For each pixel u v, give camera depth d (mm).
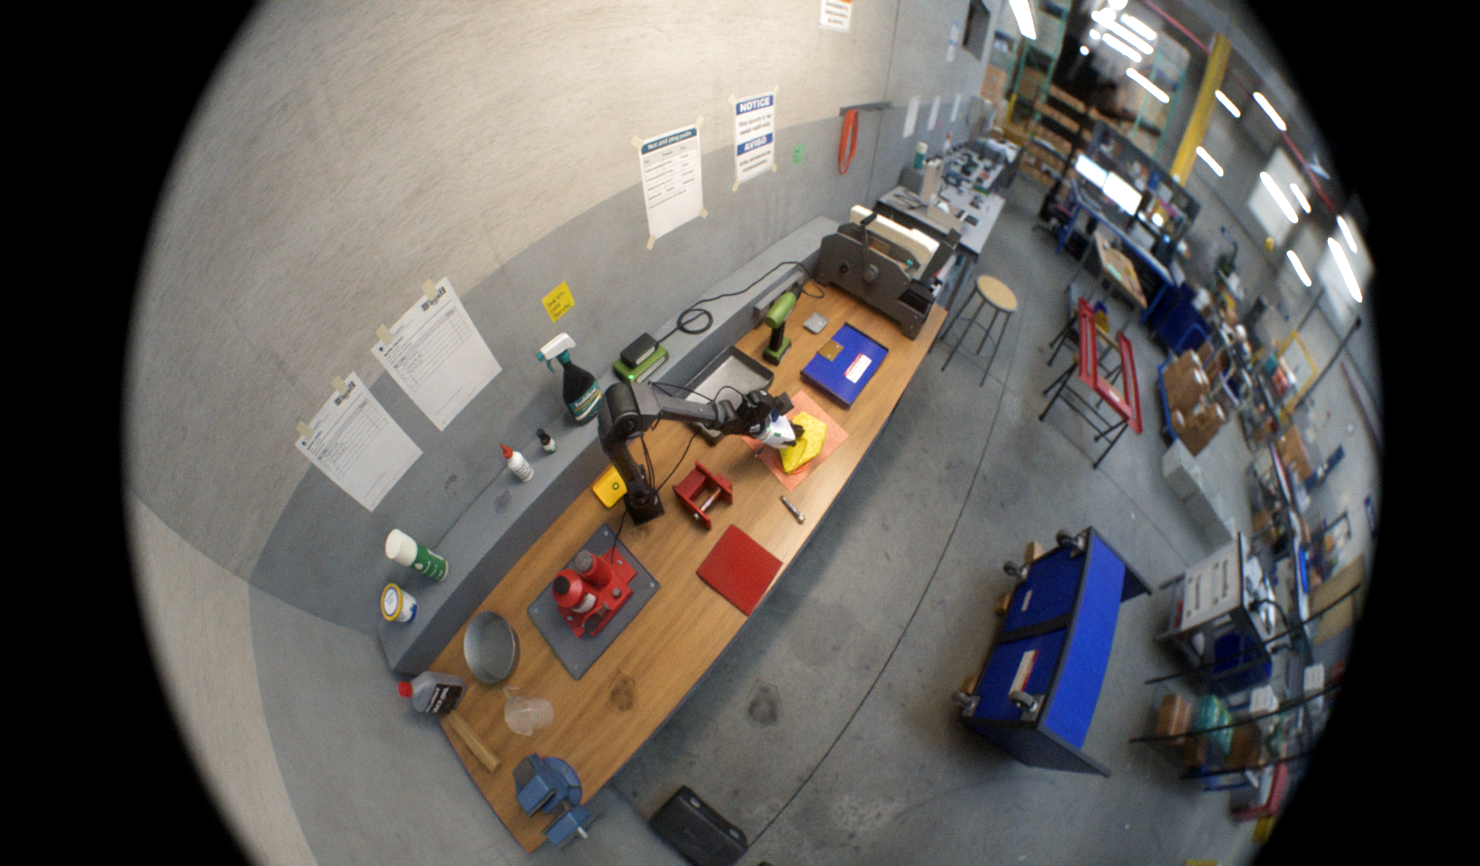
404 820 271
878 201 2062
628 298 1006
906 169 2113
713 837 1007
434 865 238
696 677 785
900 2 980
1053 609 1161
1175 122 3812
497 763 584
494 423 815
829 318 1411
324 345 338
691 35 604
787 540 968
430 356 575
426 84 275
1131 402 1743
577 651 787
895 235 1271
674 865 913
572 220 716
